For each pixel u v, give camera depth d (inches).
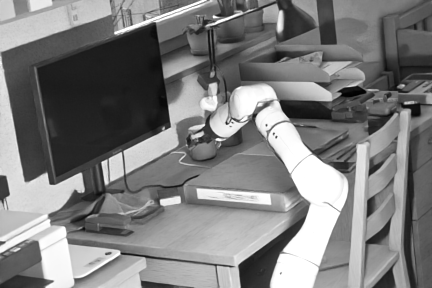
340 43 187.53
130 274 112.80
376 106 138.33
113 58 128.31
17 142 125.92
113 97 128.60
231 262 110.10
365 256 134.64
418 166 146.44
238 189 121.99
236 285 112.43
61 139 121.69
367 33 195.46
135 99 131.94
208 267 113.02
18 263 102.57
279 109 107.27
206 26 149.09
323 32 182.45
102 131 127.26
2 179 120.18
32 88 118.86
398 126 129.58
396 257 134.36
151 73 134.25
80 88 123.87
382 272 130.65
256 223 117.54
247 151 139.48
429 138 148.83
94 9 135.70
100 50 126.38
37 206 129.02
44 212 130.02
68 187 133.21
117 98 129.20
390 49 199.47
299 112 154.06
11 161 125.28
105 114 127.56
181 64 152.46
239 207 122.50
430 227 150.43
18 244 104.35
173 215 123.18
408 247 148.63
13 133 125.35
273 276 100.46
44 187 129.82
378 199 148.88
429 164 149.29
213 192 123.77
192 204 125.86
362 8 193.46
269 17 173.24
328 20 183.64
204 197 124.64
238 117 109.88
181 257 113.30
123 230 120.09
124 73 130.05
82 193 135.32
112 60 128.18
